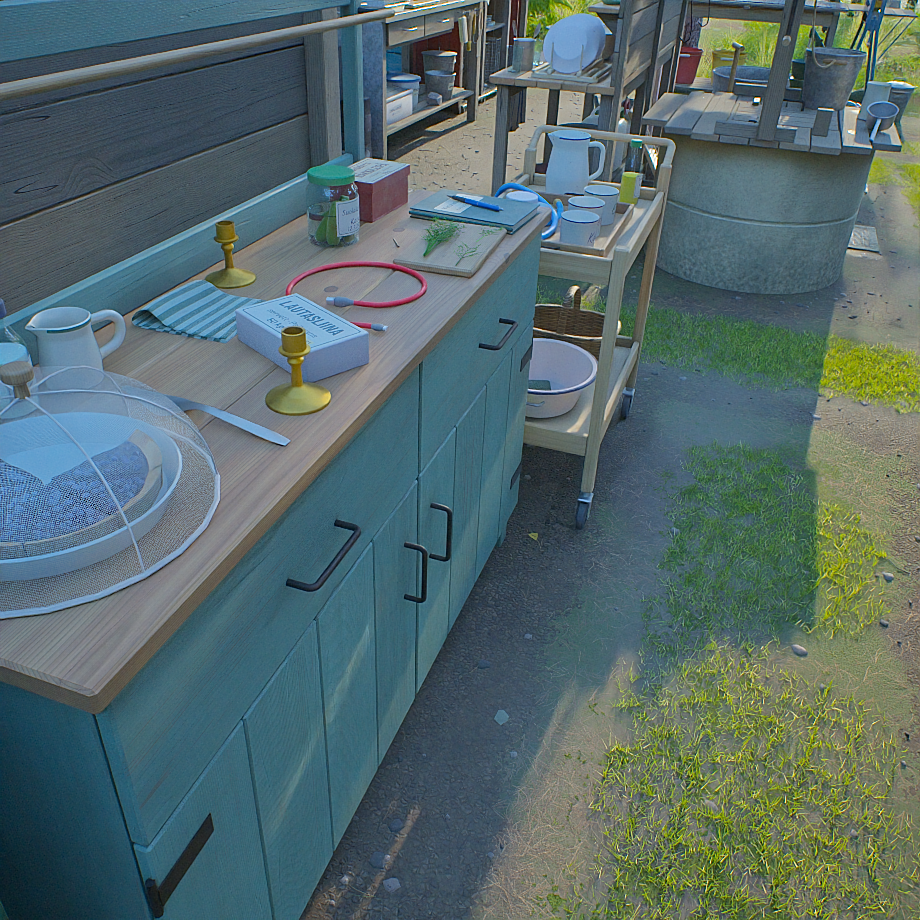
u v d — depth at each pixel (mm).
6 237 1156
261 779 1013
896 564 2185
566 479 2454
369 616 1258
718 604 2029
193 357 1130
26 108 1152
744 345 3280
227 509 852
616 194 2147
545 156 4520
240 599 867
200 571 772
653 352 3176
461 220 1630
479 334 1493
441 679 1803
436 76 5964
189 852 875
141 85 1337
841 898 1430
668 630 1952
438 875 1438
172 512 775
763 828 1535
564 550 2185
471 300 1363
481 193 4907
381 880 1426
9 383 755
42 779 796
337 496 1048
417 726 1698
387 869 1443
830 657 1900
